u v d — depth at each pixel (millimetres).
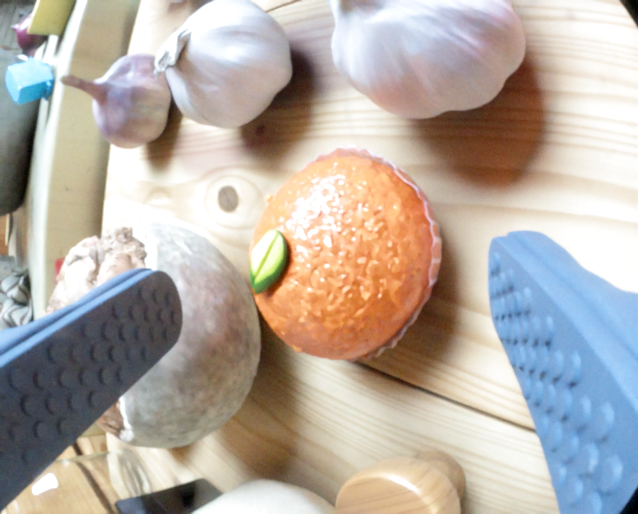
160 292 78
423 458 91
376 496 79
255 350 123
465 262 92
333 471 123
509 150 81
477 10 53
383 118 109
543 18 66
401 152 105
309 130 131
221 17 109
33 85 269
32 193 342
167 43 110
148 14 251
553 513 63
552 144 72
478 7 53
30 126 354
